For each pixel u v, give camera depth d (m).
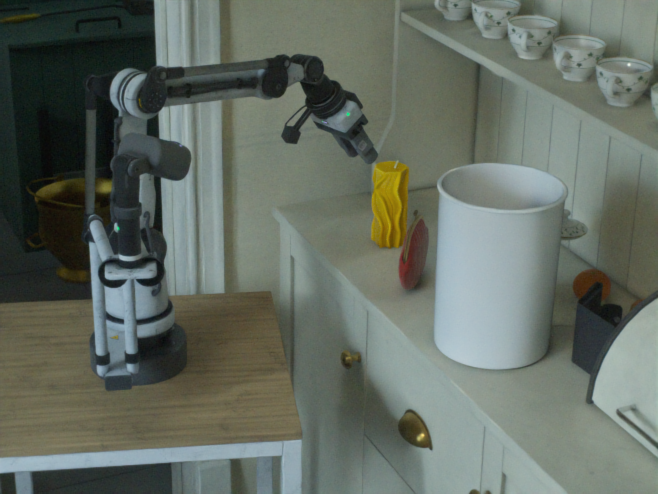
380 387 2.401
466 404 2.078
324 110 2.360
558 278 2.451
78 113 4.486
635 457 1.928
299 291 2.720
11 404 2.153
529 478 1.958
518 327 2.114
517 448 1.952
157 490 3.366
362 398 2.484
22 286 4.375
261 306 2.474
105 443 2.058
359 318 2.440
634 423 1.903
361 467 2.541
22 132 4.433
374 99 2.772
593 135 2.430
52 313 2.436
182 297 2.501
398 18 2.651
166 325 2.218
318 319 2.648
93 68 4.447
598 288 2.202
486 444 2.064
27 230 4.572
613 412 2.004
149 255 1.749
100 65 4.453
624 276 2.409
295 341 2.786
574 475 1.885
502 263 2.063
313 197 2.803
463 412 2.118
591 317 2.106
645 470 1.899
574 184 2.512
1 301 4.277
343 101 2.375
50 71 4.393
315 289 2.638
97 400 2.168
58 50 4.377
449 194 2.178
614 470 1.897
